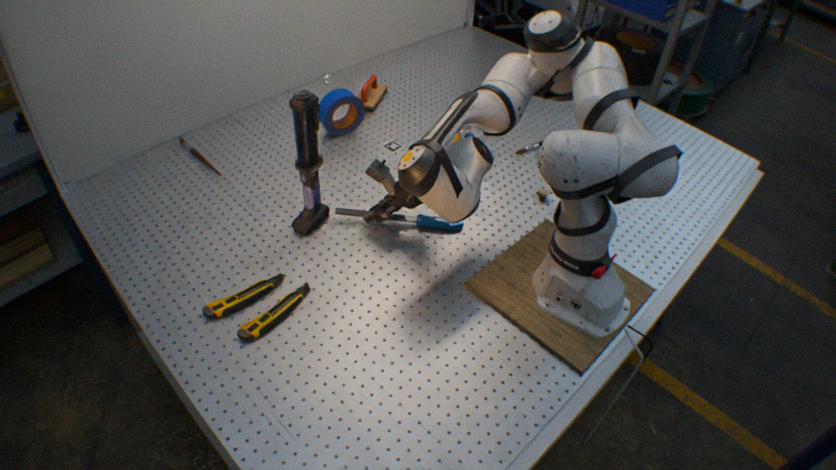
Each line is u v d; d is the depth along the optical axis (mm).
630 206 1372
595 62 973
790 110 3667
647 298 1130
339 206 1327
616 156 859
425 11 1986
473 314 1099
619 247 1257
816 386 1918
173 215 1283
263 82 1651
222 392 945
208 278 1141
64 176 1331
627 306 1099
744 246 2521
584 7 2604
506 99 1057
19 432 1672
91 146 1346
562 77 1058
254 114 1629
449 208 1020
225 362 991
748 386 1929
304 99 1031
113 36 1229
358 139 1543
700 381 1950
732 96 3735
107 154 1395
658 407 1869
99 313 2085
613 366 1017
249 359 999
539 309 1098
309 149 1117
